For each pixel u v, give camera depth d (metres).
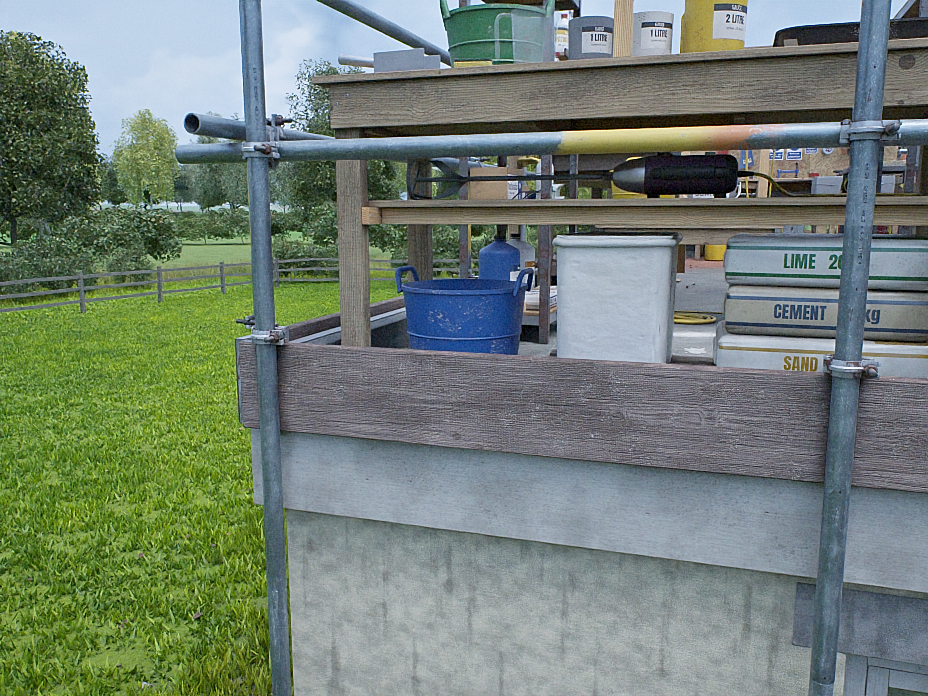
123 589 6.415
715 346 2.046
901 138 1.491
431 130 2.160
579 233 2.196
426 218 2.121
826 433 1.608
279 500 2.024
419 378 1.879
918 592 1.693
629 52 1.780
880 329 1.846
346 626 2.178
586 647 1.960
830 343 1.875
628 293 1.969
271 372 1.963
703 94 1.758
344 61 2.112
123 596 6.302
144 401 12.761
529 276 2.322
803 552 1.698
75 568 6.766
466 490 1.929
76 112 45.736
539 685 2.018
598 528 1.836
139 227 45.745
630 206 1.948
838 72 1.667
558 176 2.195
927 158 2.074
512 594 2.001
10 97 43.138
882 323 1.841
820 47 1.656
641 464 1.741
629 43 1.777
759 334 1.951
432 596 2.076
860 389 1.575
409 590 2.095
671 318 2.188
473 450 1.906
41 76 44.595
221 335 19.383
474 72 1.897
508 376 1.807
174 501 8.311
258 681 5.121
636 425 1.731
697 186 2.048
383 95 1.996
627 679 1.939
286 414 2.014
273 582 2.052
